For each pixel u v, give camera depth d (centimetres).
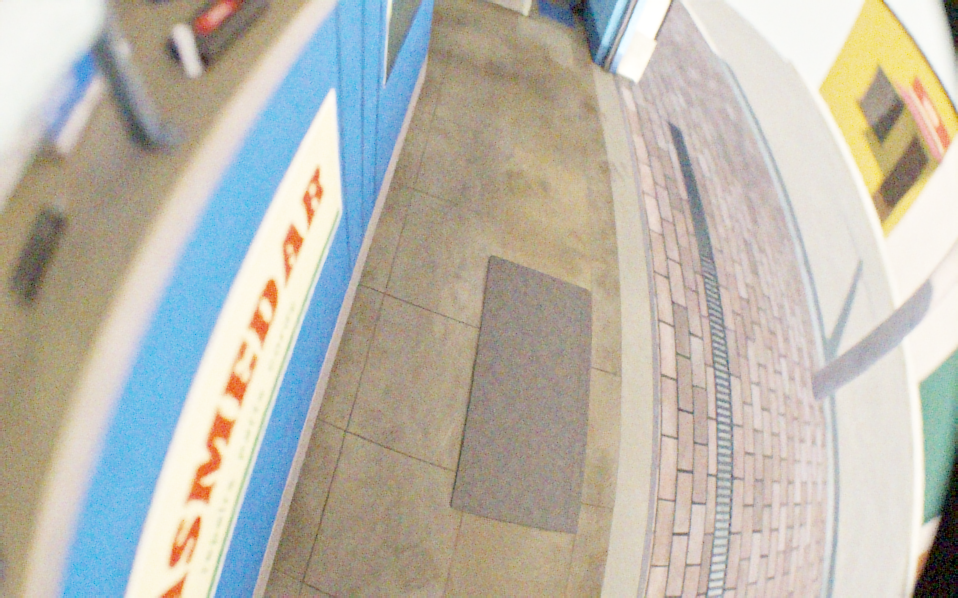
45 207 19.3
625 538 85.9
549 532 88.9
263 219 42.7
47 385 15.3
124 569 22.9
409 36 107.9
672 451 97.9
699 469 93.6
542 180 148.7
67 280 18.5
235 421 45.2
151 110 25.7
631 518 88.7
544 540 87.9
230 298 38.2
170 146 23.4
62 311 17.5
